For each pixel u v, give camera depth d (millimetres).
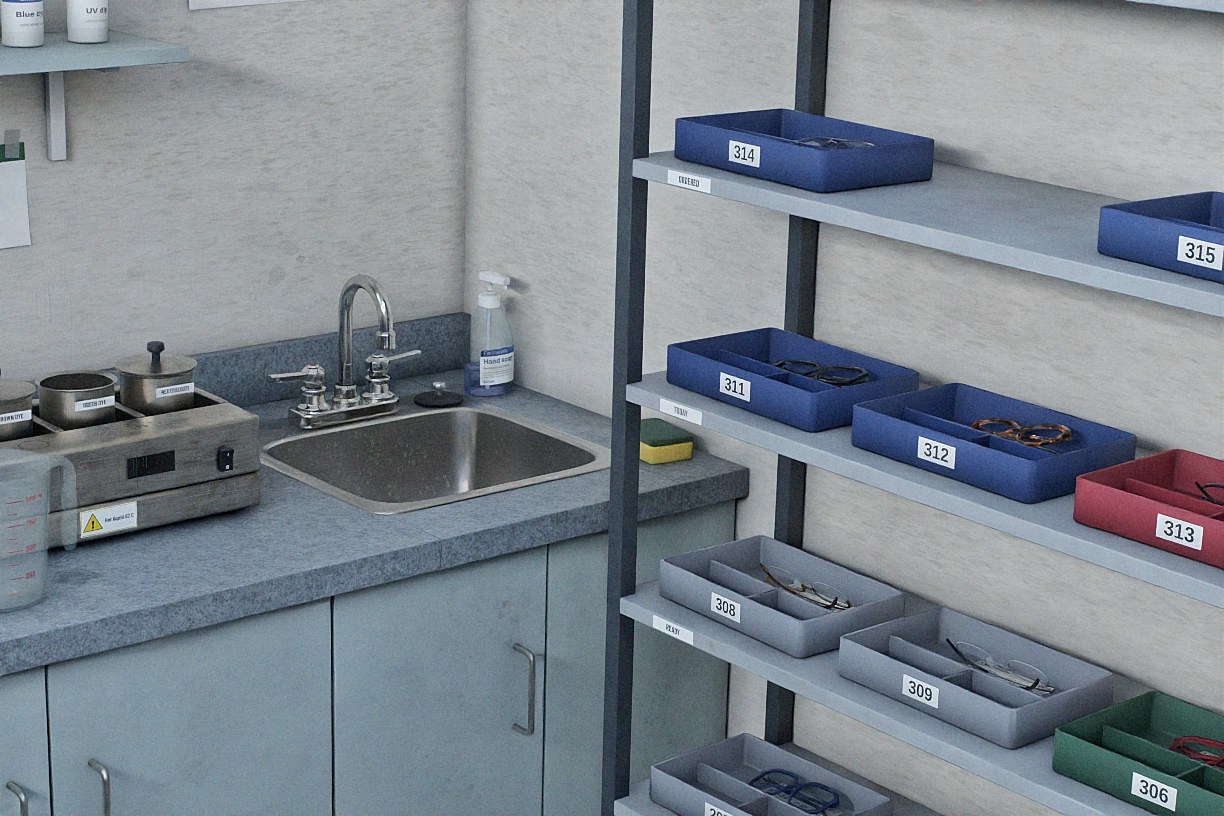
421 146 3325
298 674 2643
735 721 3109
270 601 2572
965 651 2618
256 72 3126
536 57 3216
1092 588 2599
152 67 3025
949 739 2396
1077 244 2236
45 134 2951
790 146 2476
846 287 2822
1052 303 2579
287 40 3145
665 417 3123
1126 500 2203
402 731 2760
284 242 3215
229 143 3124
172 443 2680
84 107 2977
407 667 2742
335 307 3294
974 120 2625
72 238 3008
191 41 3053
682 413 2626
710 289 3013
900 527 2815
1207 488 2327
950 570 2762
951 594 2767
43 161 2958
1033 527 2250
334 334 3286
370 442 3151
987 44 2594
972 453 2346
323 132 3215
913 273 2734
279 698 2633
